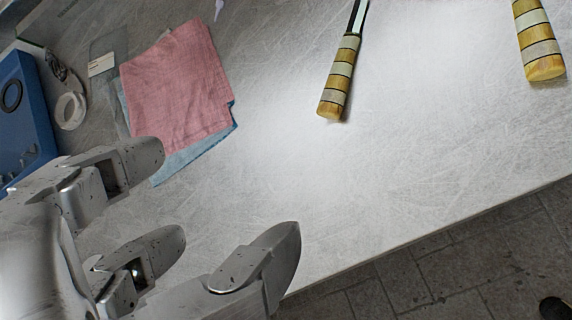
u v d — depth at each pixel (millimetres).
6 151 857
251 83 604
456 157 460
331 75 527
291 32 585
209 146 619
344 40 531
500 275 1169
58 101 785
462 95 467
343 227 508
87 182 190
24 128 841
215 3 659
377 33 525
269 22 605
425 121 482
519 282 1146
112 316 203
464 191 452
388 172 492
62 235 150
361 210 501
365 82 523
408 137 488
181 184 636
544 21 425
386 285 1305
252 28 618
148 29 722
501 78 452
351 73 534
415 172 478
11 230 142
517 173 431
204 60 640
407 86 498
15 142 848
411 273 1277
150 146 231
